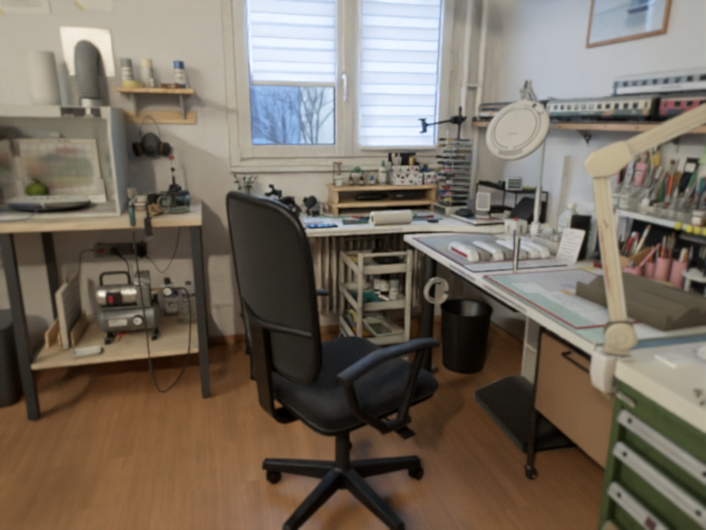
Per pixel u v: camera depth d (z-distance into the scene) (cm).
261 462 209.4
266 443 221.4
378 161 313.7
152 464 208.3
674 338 143.4
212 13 272.0
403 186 300.0
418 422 237.3
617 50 227.9
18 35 254.1
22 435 227.4
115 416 241.0
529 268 208.2
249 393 260.8
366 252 308.4
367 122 301.4
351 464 187.0
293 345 146.9
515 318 314.9
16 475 202.8
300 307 140.2
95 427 232.7
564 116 238.4
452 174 289.1
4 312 261.3
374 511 172.2
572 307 162.8
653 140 115.1
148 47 268.5
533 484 198.8
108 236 285.8
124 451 216.3
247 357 299.4
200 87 279.0
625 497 126.6
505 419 230.2
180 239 295.6
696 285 180.7
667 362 126.1
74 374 279.6
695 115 111.9
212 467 206.5
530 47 285.9
